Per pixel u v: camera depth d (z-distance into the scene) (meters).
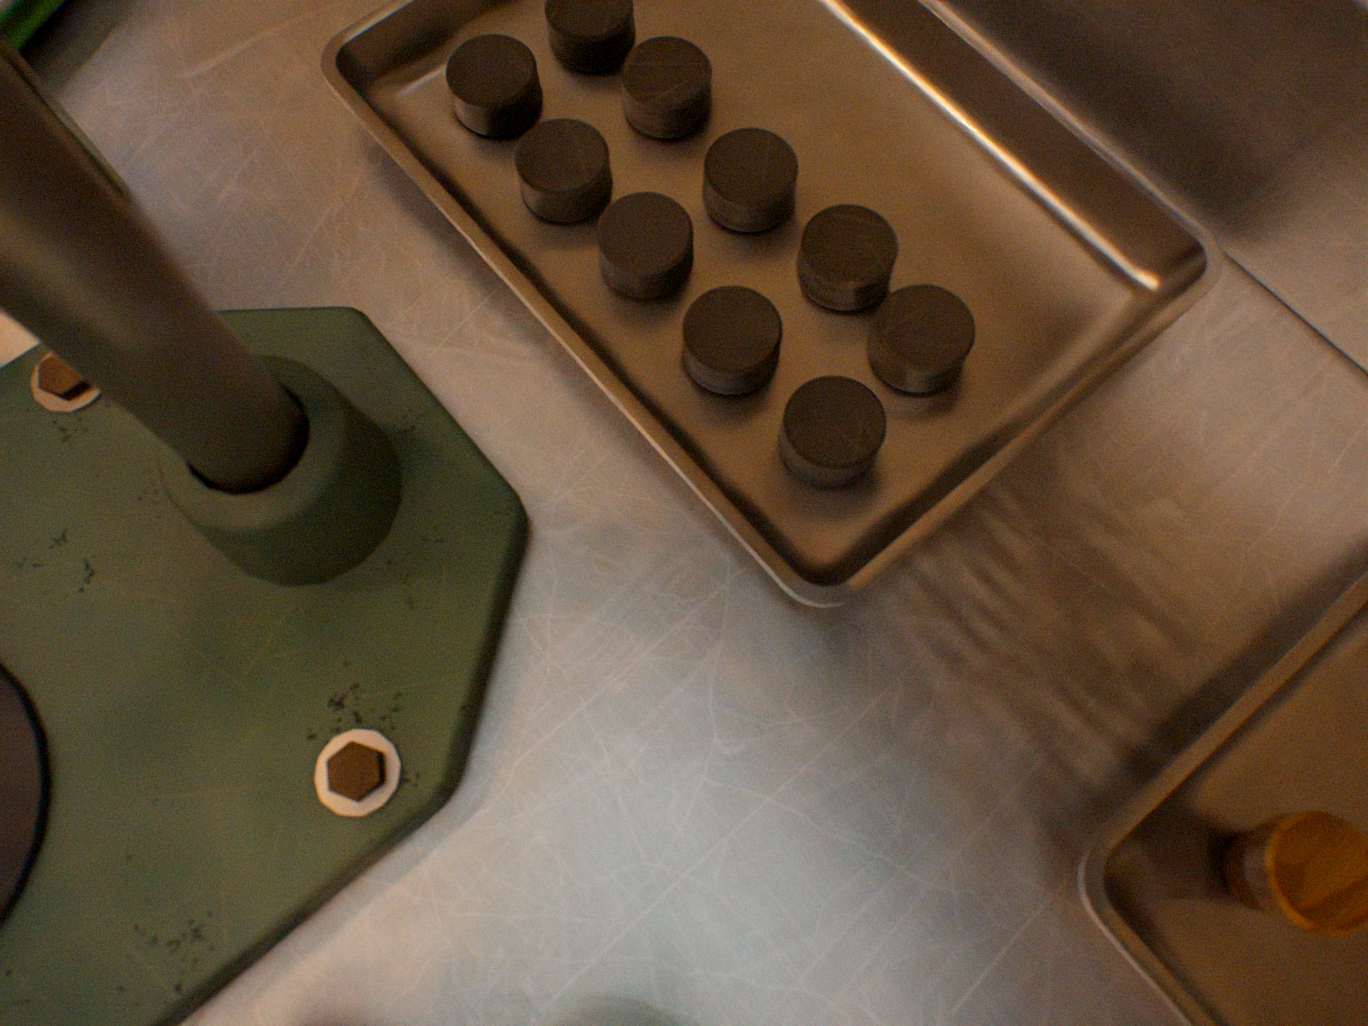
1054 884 0.292
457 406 0.339
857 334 0.346
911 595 0.319
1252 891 0.268
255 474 0.258
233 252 0.357
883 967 0.285
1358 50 0.278
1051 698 0.309
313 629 0.296
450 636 0.296
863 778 0.302
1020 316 0.349
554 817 0.297
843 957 0.286
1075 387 0.315
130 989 0.266
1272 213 0.333
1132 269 0.353
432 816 0.297
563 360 0.345
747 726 0.306
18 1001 0.265
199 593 0.300
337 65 0.354
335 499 0.273
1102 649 0.314
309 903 0.274
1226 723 0.283
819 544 0.322
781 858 0.294
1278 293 0.351
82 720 0.288
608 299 0.350
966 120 0.372
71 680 0.291
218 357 0.220
